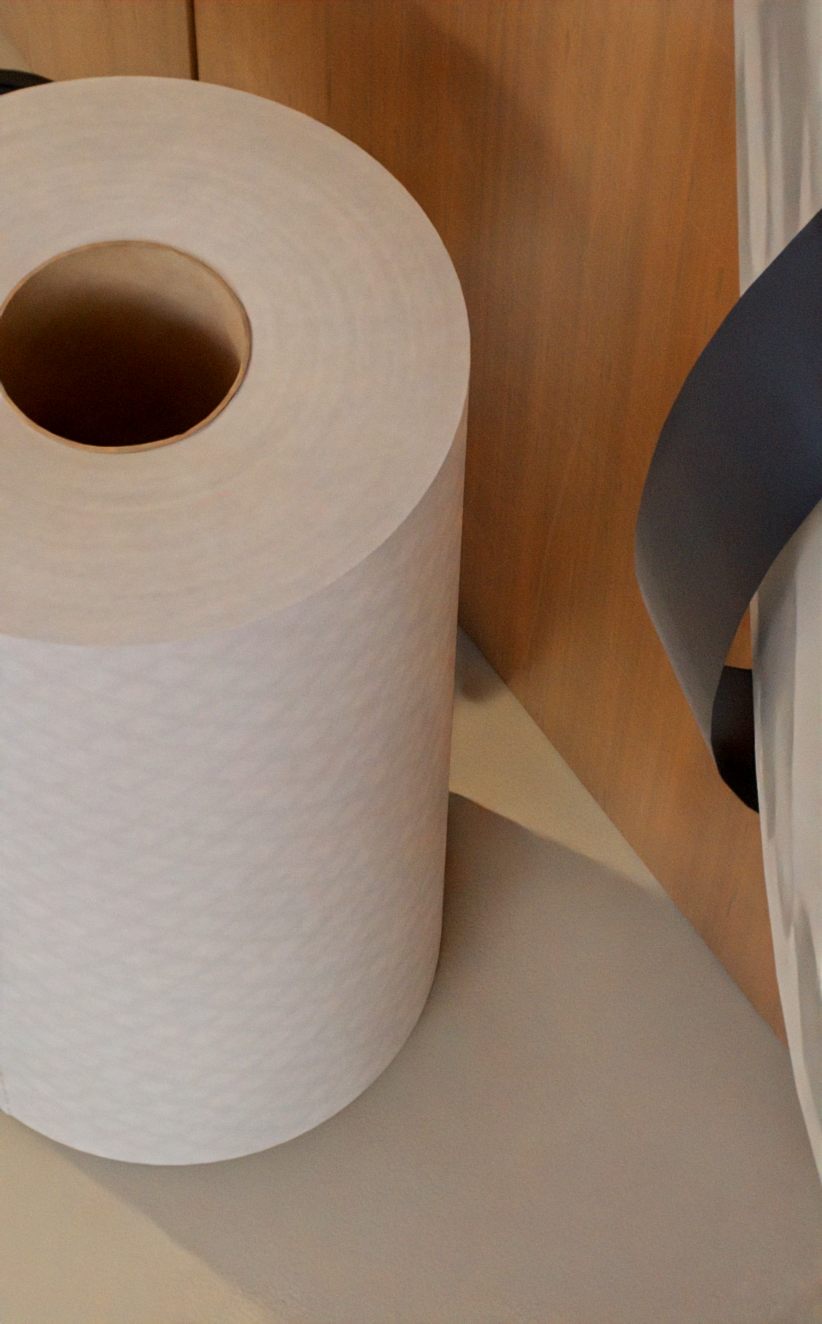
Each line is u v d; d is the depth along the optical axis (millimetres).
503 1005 773
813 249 186
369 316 589
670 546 207
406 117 692
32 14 886
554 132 631
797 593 197
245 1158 752
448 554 609
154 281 604
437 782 683
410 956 730
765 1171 753
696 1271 741
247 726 586
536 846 794
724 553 198
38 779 597
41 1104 737
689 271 609
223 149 608
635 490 682
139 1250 740
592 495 704
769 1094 763
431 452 575
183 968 662
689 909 778
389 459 574
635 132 600
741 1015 773
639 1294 738
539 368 696
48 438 574
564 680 776
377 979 716
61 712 573
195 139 609
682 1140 757
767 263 217
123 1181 749
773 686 203
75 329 613
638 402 659
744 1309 736
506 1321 734
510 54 631
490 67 642
